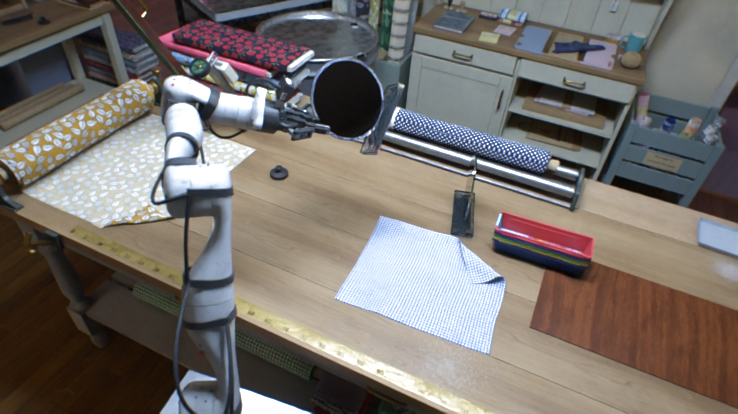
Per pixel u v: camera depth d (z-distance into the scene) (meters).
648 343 1.213
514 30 2.732
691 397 1.114
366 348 1.162
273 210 1.501
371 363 1.133
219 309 0.867
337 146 1.772
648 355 1.187
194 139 0.928
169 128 0.943
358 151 1.756
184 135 0.912
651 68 2.815
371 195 1.579
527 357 1.168
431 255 1.397
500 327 1.228
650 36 2.561
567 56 2.490
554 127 3.016
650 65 2.808
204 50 1.871
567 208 1.585
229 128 1.819
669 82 2.818
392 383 1.100
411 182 1.640
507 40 2.624
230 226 0.862
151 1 5.038
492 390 1.100
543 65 2.533
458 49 2.677
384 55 3.030
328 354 1.145
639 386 1.127
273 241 1.404
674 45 2.699
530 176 1.610
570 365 1.159
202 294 0.851
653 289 1.345
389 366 1.130
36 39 2.574
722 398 1.113
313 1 3.206
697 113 2.745
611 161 2.766
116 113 1.676
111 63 3.263
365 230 1.458
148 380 1.998
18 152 1.435
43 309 2.221
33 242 1.345
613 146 2.905
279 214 1.489
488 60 2.642
